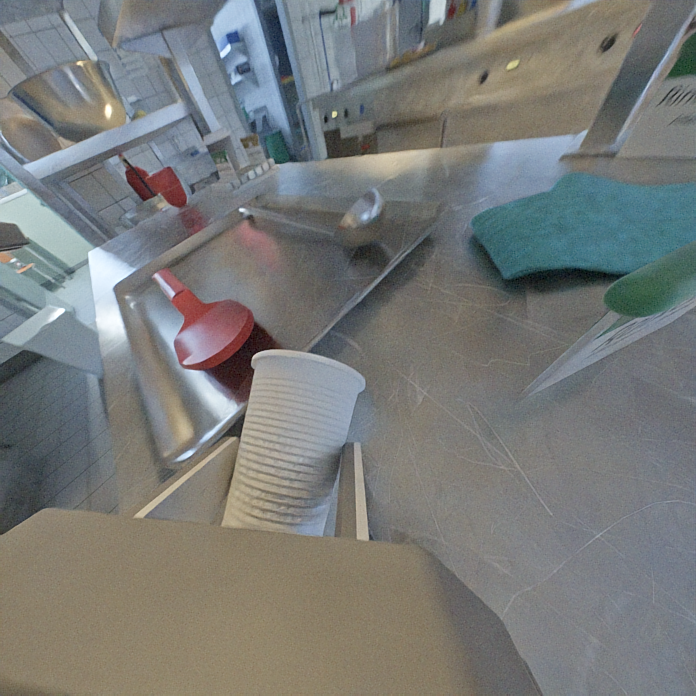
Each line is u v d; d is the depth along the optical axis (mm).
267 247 339
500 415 121
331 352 181
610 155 239
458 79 1049
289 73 5634
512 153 306
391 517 108
